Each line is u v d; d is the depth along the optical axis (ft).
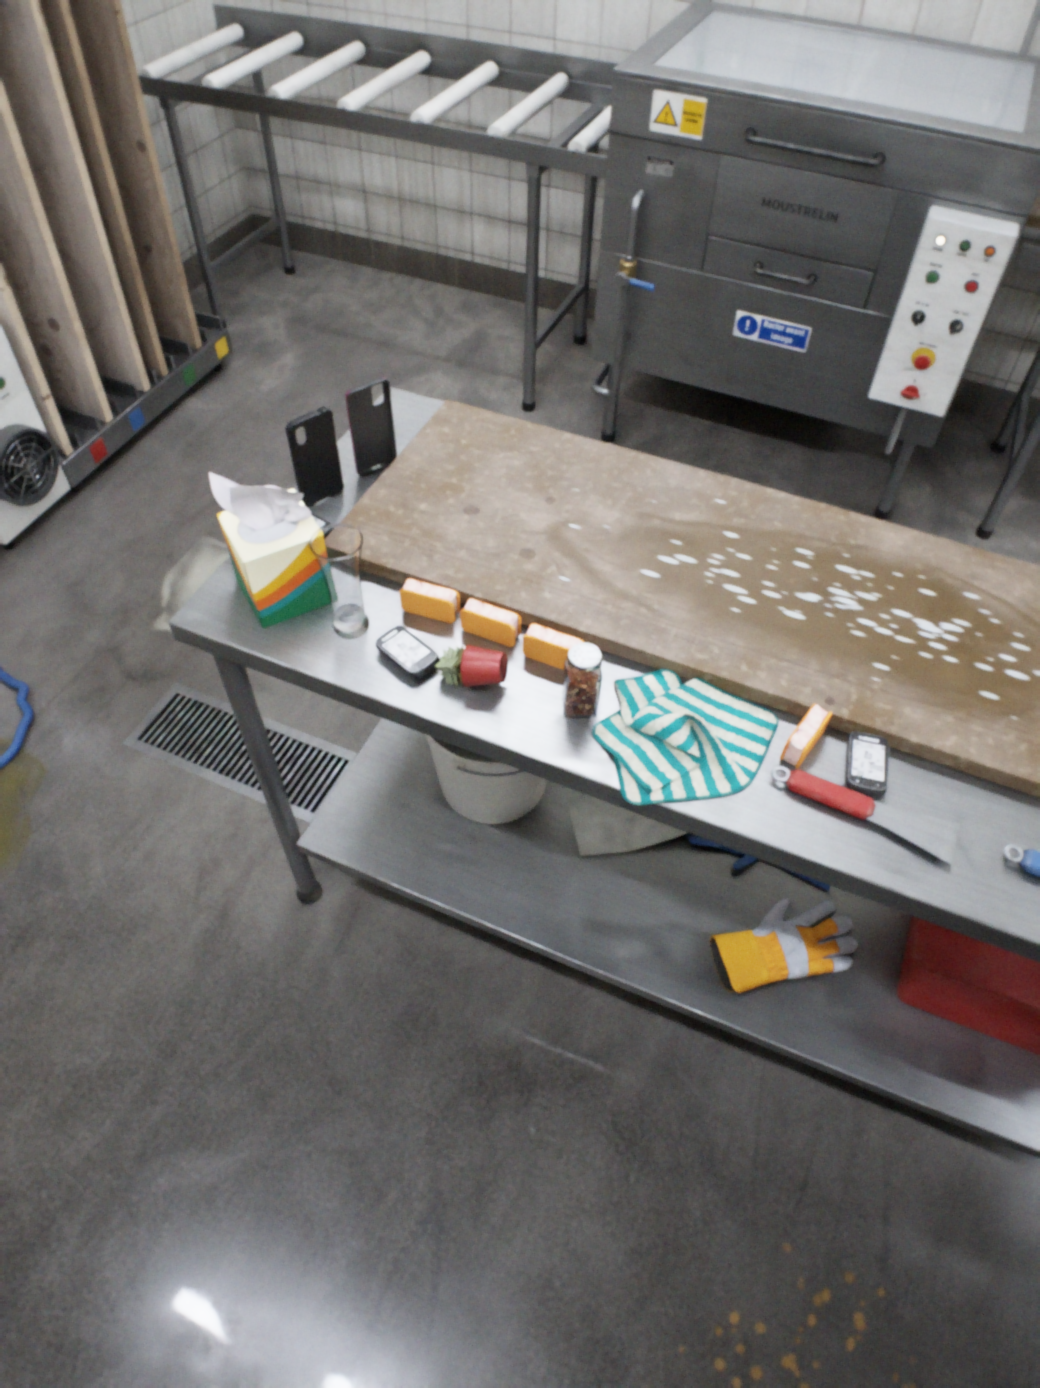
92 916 6.339
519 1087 5.688
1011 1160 5.444
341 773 7.127
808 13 8.215
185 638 4.280
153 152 8.477
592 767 3.774
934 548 4.509
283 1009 5.965
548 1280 5.034
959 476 9.578
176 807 6.903
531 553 4.429
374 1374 4.742
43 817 6.824
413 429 5.186
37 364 8.102
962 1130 5.553
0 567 8.482
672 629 4.135
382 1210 5.240
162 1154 5.397
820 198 7.111
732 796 3.697
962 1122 4.834
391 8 9.647
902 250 7.137
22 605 8.181
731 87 6.802
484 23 9.396
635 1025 5.943
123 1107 5.558
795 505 4.690
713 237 7.675
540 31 9.241
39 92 7.389
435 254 11.613
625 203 7.765
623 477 4.803
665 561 4.406
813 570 4.387
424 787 6.080
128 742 7.269
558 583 4.304
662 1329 4.893
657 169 7.455
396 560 4.383
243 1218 5.195
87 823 6.800
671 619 4.173
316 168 11.396
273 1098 5.616
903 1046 5.063
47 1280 4.965
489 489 4.723
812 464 9.644
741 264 7.740
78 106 7.686
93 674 7.695
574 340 11.003
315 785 7.361
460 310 11.470
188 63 9.397
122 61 7.871
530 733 3.876
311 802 7.262
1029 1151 4.767
